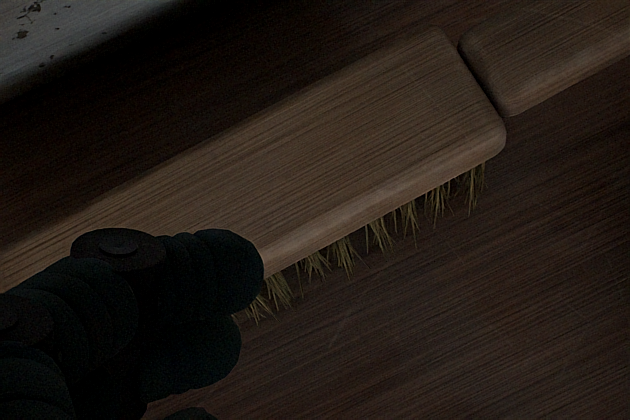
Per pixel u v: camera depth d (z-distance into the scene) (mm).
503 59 344
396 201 340
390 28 419
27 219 409
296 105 346
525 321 381
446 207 396
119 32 416
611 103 402
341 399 379
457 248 391
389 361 381
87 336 171
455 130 338
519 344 379
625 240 386
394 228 395
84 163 414
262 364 385
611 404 370
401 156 337
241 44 423
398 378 379
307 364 383
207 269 188
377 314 386
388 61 347
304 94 347
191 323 203
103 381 191
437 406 375
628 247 385
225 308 192
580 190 393
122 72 424
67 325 168
